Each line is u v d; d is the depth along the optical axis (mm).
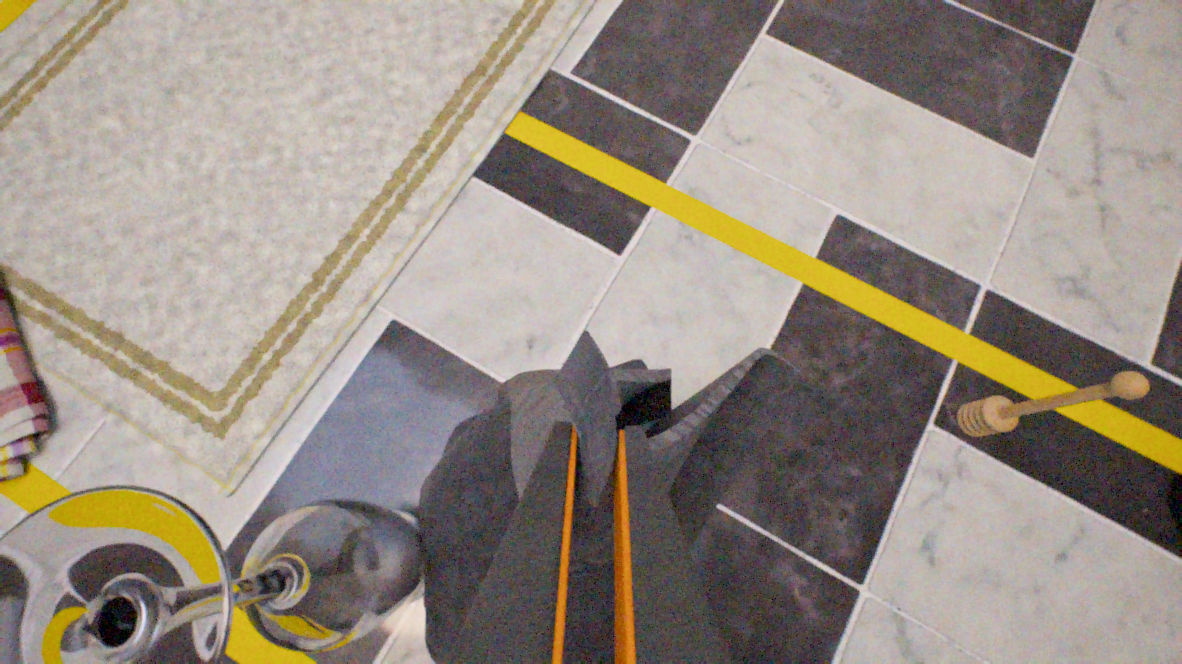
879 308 382
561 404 234
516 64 426
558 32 436
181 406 348
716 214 399
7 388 333
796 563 335
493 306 376
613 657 313
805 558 336
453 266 383
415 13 437
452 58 426
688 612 84
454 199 395
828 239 396
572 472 110
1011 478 353
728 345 372
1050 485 352
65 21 426
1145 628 330
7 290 366
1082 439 361
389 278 375
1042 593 334
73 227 379
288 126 406
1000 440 359
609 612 321
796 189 407
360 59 424
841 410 362
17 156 393
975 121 428
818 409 362
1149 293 391
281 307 367
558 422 122
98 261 373
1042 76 441
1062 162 419
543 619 82
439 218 390
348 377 360
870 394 365
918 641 325
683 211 399
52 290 366
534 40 433
